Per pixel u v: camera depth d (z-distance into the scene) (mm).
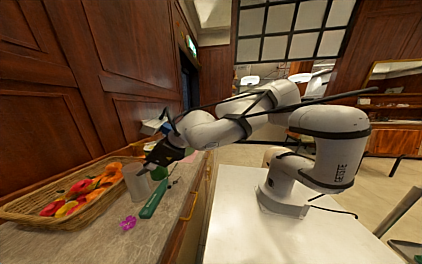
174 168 461
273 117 277
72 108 386
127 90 596
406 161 1807
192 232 503
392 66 1752
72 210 258
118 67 550
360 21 1639
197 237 623
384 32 1648
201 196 696
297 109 225
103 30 477
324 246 273
